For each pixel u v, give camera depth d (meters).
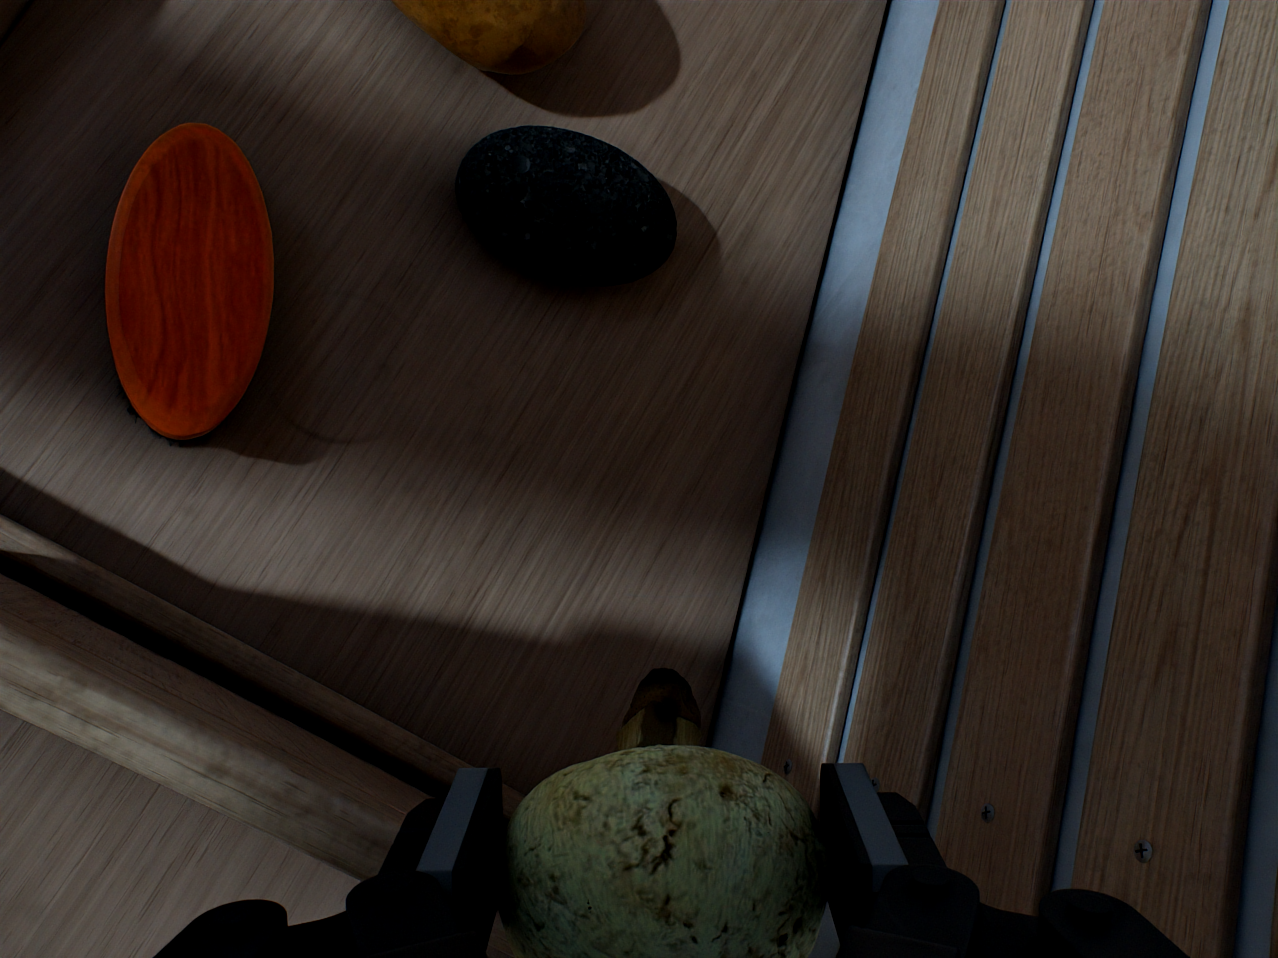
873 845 0.162
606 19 0.523
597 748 0.488
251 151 0.452
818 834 0.186
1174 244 0.358
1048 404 0.373
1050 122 0.424
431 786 0.530
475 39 0.453
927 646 0.388
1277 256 0.312
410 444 0.467
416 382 0.470
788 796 0.181
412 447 0.467
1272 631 0.285
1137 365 0.351
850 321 0.525
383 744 0.417
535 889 0.170
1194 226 0.342
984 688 0.357
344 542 0.452
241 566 0.436
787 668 0.463
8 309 0.413
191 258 0.405
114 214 0.430
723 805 0.170
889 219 0.508
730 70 0.548
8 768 0.223
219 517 0.434
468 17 0.446
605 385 0.506
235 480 0.438
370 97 0.474
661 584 0.508
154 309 0.398
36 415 0.413
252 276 0.413
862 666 0.430
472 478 0.476
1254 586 0.285
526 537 0.484
